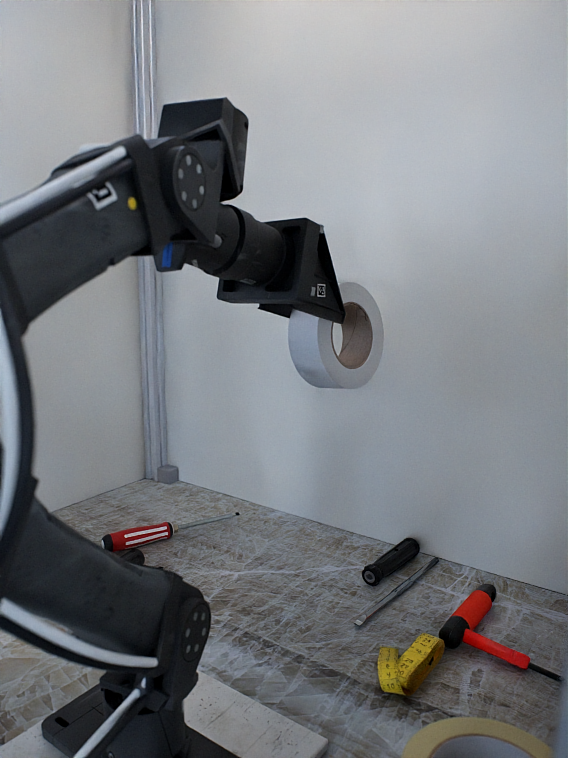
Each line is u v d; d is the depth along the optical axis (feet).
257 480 3.304
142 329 3.535
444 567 2.633
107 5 3.115
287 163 2.891
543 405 2.353
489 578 2.538
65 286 1.044
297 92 2.801
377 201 2.644
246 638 2.128
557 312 2.273
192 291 3.387
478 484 2.558
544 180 2.231
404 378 2.692
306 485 3.108
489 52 2.276
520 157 2.269
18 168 2.836
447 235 2.482
